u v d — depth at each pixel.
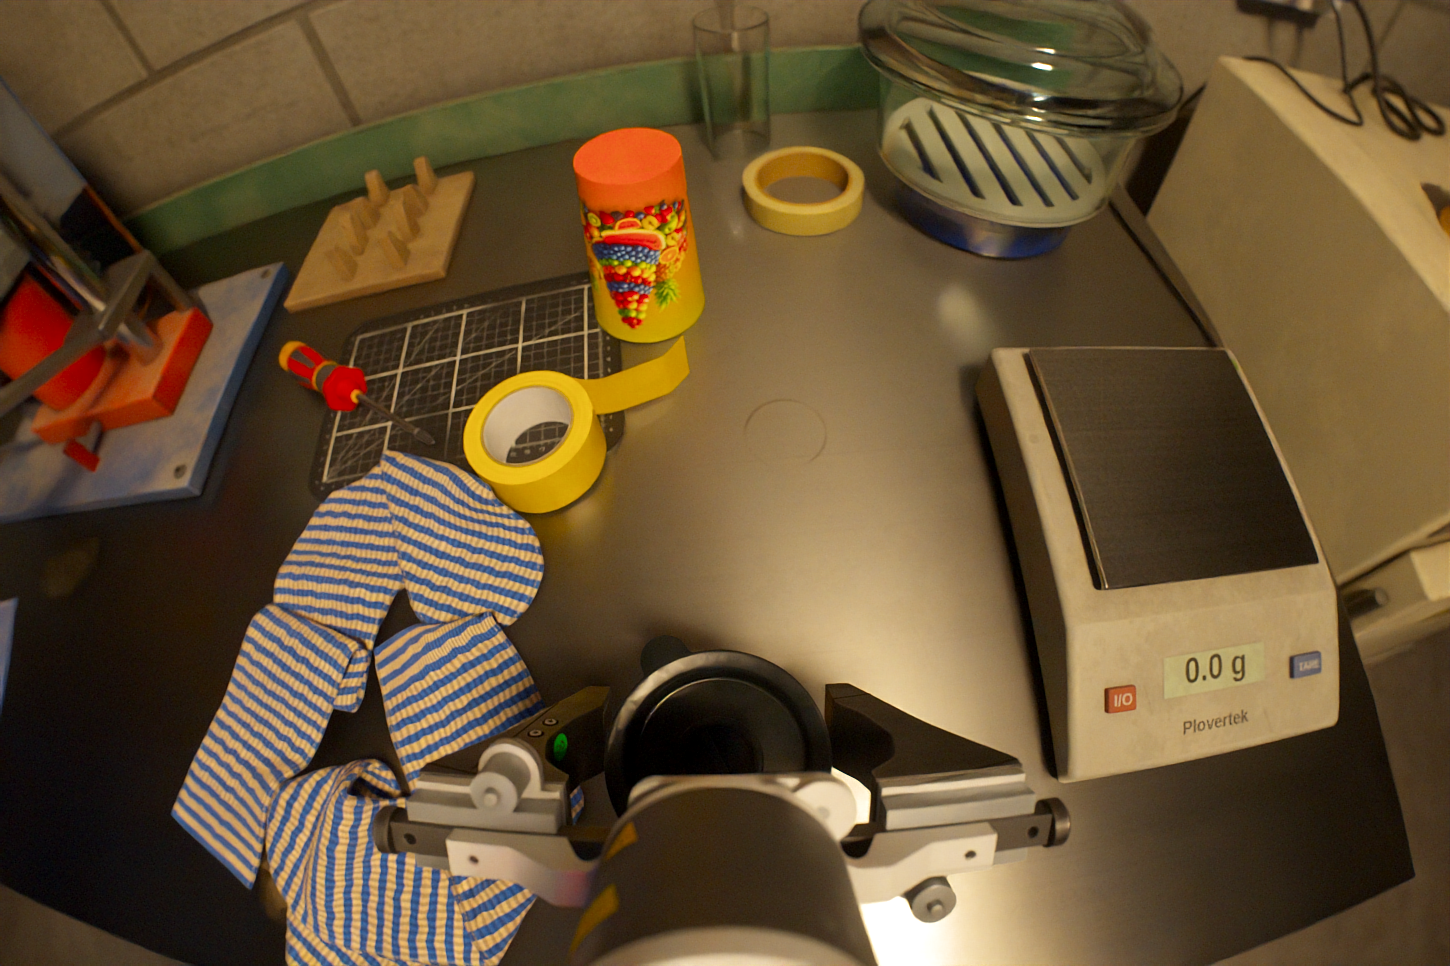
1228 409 0.288
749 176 0.482
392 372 0.451
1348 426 0.342
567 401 0.368
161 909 0.277
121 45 0.414
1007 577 0.325
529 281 0.484
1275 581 0.249
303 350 0.442
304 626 0.341
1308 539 0.246
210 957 0.263
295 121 0.542
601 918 0.090
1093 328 0.400
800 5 0.484
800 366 0.410
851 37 0.511
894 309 0.425
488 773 0.136
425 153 0.580
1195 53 0.470
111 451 0.447
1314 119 0.337
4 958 0.872
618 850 0.110
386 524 0.384
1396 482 0.299
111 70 0.433
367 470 0.409
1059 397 0.305
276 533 0.399
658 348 0.431
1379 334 0.300
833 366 0.407
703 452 0.387
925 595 0.327
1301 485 0.399
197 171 0.568
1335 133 0.328
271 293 0.519
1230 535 0.255
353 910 0.267
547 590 0.355
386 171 0.592
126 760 0.326
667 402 0.408
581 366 0.427
